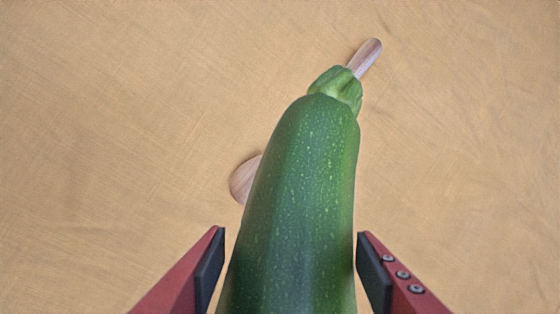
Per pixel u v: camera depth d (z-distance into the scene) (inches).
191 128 12.69
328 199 4.28
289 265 3.76
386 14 14.46
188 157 12.80
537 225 19.03
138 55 11.82
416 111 15.59
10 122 10.98
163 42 12.00
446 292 17.68
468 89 16.30
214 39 12.50
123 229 12.46
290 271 3.72
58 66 11.16
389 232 16.07
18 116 11.02
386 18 14.49
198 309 3.27
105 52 11.51
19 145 11.14
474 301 18.37
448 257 17.39
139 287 12.92
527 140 17.91
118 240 12.46
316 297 3.58
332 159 4.56
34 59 10.94
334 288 3.73
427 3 14.98
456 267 17.65
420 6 14.90
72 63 11.27
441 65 15.65
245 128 13.31
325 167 4.47
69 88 11.34
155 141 12.37
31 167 11.32
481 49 16.21
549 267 19.81
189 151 12.79
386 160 15.47
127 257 12.64
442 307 2.66
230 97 12.97
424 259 16.93
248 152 13.48
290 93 13.66
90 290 12.41
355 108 5.43
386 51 14.70
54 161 11.50
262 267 3.80
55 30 11.00
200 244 3.78
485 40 16.20
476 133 16.82
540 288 19.82
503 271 18.72
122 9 11.49
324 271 3.79
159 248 12.95
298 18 13.34
